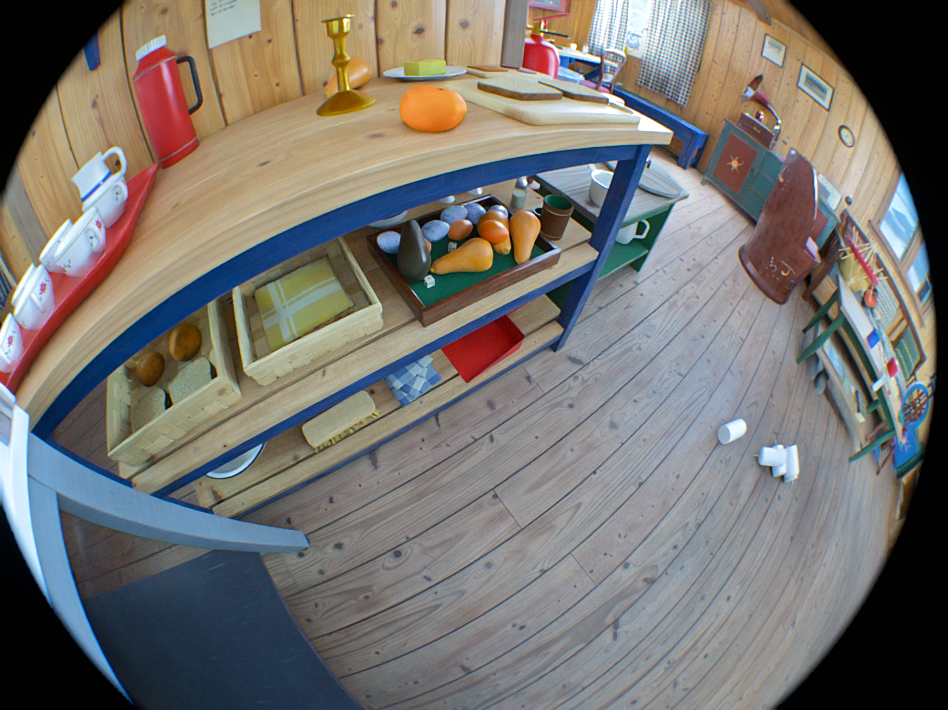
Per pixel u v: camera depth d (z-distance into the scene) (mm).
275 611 435
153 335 237
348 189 247
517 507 807
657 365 1061
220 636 362
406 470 856
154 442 381
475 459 880
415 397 824
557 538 757
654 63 1863
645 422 941
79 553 406
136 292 172
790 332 1213
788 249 1075
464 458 881
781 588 500
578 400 983
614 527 764
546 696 478
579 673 515
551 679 513
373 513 785
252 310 579
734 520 723
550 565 715
